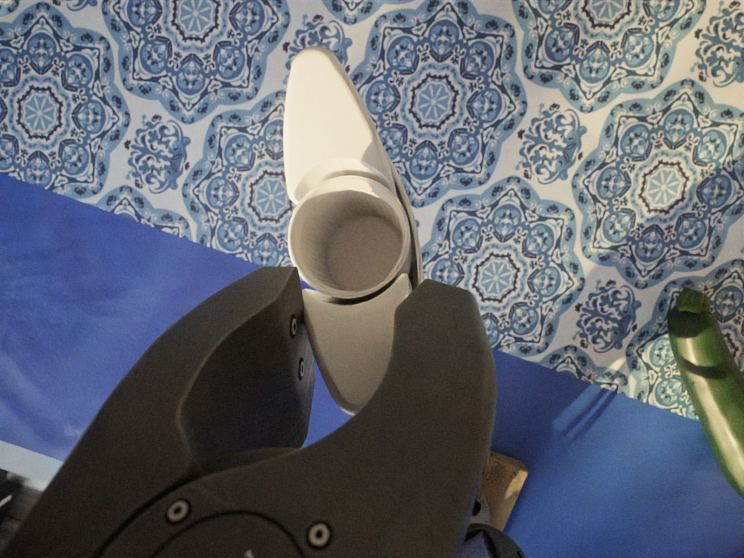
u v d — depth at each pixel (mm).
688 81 334
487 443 78
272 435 136
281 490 70
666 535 388
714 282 355
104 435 79
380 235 221
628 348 365
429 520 65
